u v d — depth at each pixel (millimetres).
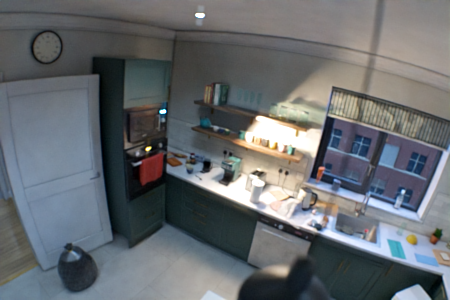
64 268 1796
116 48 2262
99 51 2093
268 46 2431
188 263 2606
